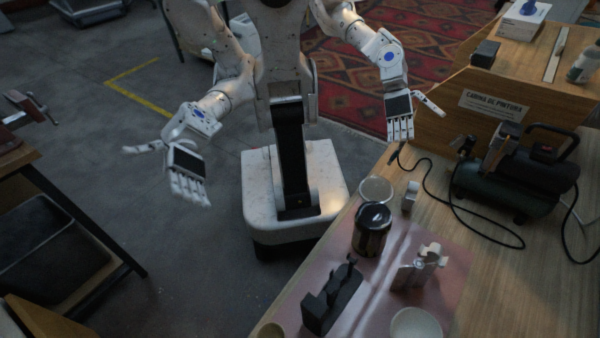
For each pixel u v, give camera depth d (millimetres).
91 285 1391
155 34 3528
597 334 692
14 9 3957
